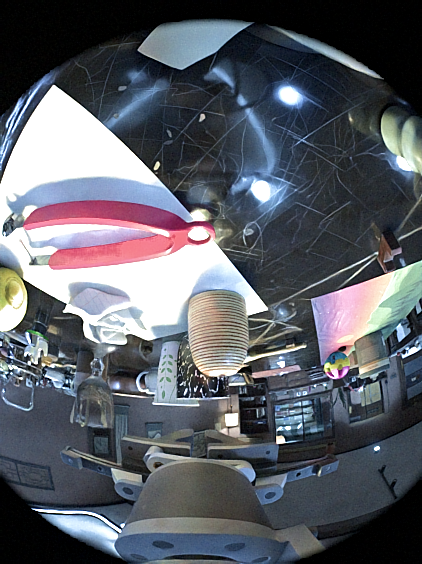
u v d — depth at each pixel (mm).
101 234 133
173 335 319
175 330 299
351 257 161
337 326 322
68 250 137
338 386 1588
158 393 296
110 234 134
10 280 132
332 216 123
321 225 132
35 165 69
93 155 79
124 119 65
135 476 74
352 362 560
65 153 72
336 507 974
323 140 75
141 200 112
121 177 96
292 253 160
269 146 84
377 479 1104
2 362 623
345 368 467
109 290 199
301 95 53
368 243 143
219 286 200
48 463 1085
